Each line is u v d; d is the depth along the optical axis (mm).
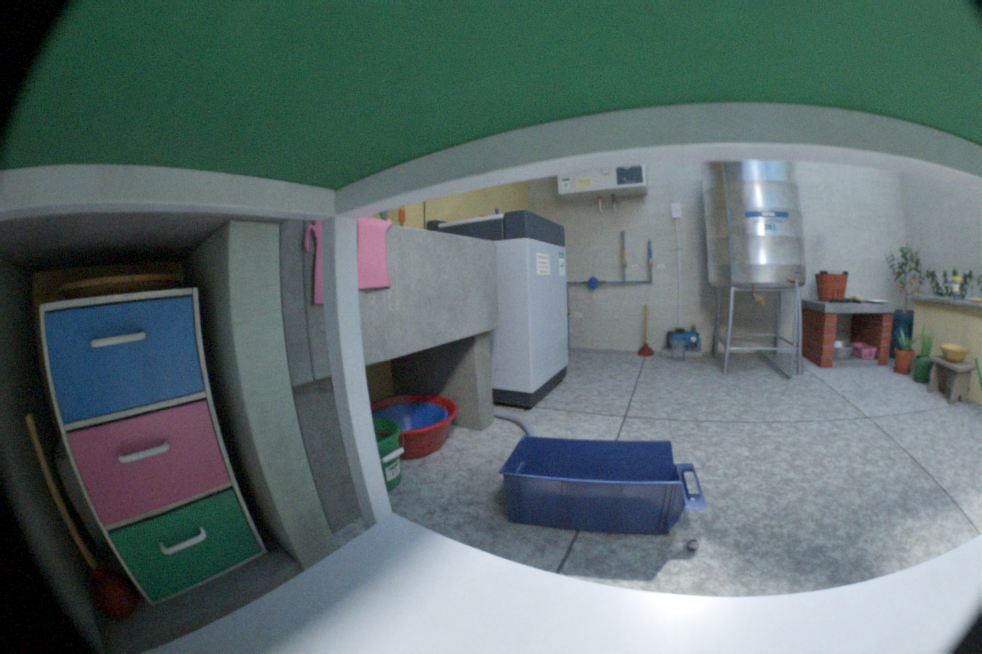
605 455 857
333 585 290
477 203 2205
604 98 219
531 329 1466
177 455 322
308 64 138
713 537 586
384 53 148
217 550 336
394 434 870
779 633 164
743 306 2274
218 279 425
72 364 154
